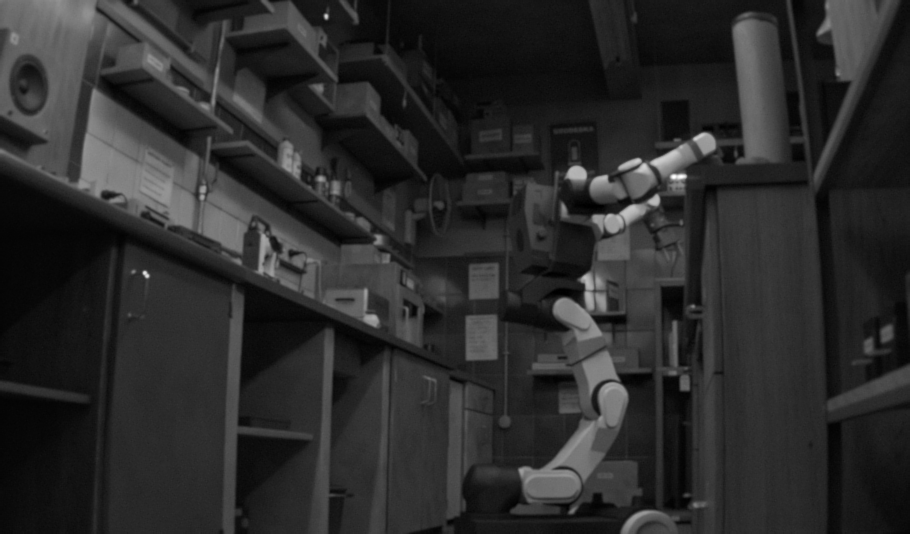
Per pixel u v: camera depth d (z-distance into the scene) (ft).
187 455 6.490
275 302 8.634
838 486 3.977
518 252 10.391
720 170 4.639
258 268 9.649
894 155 3.743
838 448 4.018
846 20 5.555
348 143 15.352
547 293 10.017
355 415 11.474
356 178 16.192
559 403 18.411
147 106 9.507
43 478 5.547
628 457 17.821
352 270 14.003
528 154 18.643
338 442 11.449
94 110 8.531
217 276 7.107
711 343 4.656
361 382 11.553
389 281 13.809
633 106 19.443
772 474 4.261
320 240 14.419
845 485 4.151
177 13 10.131
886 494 4.083
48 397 5.126
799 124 17.611
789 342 4.386
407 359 12.285
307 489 9.325
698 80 19.202
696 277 6.869
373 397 11.468
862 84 2.956
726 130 17.698
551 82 20.047
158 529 6.003
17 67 6.952
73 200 5.126
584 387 10.088
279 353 9.749
